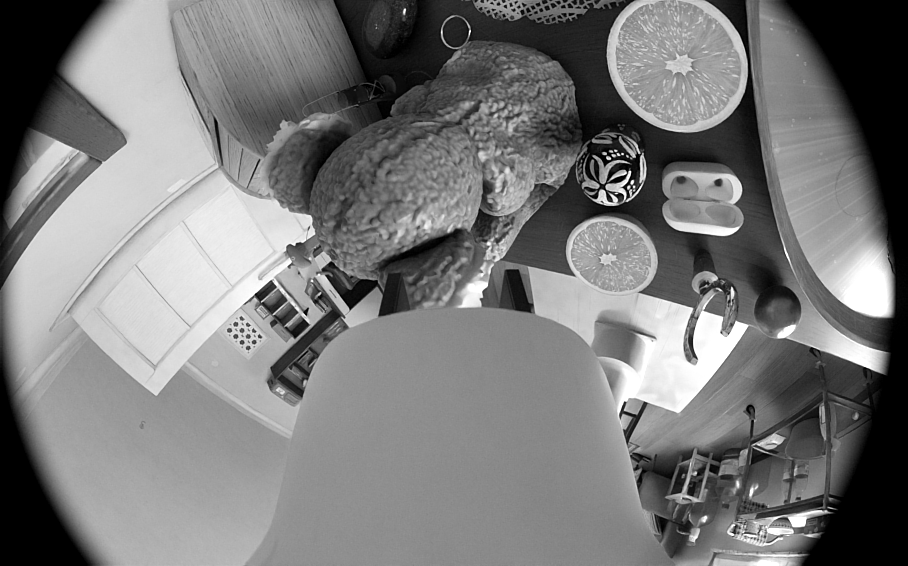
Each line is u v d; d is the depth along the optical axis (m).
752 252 0.103
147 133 0.225
